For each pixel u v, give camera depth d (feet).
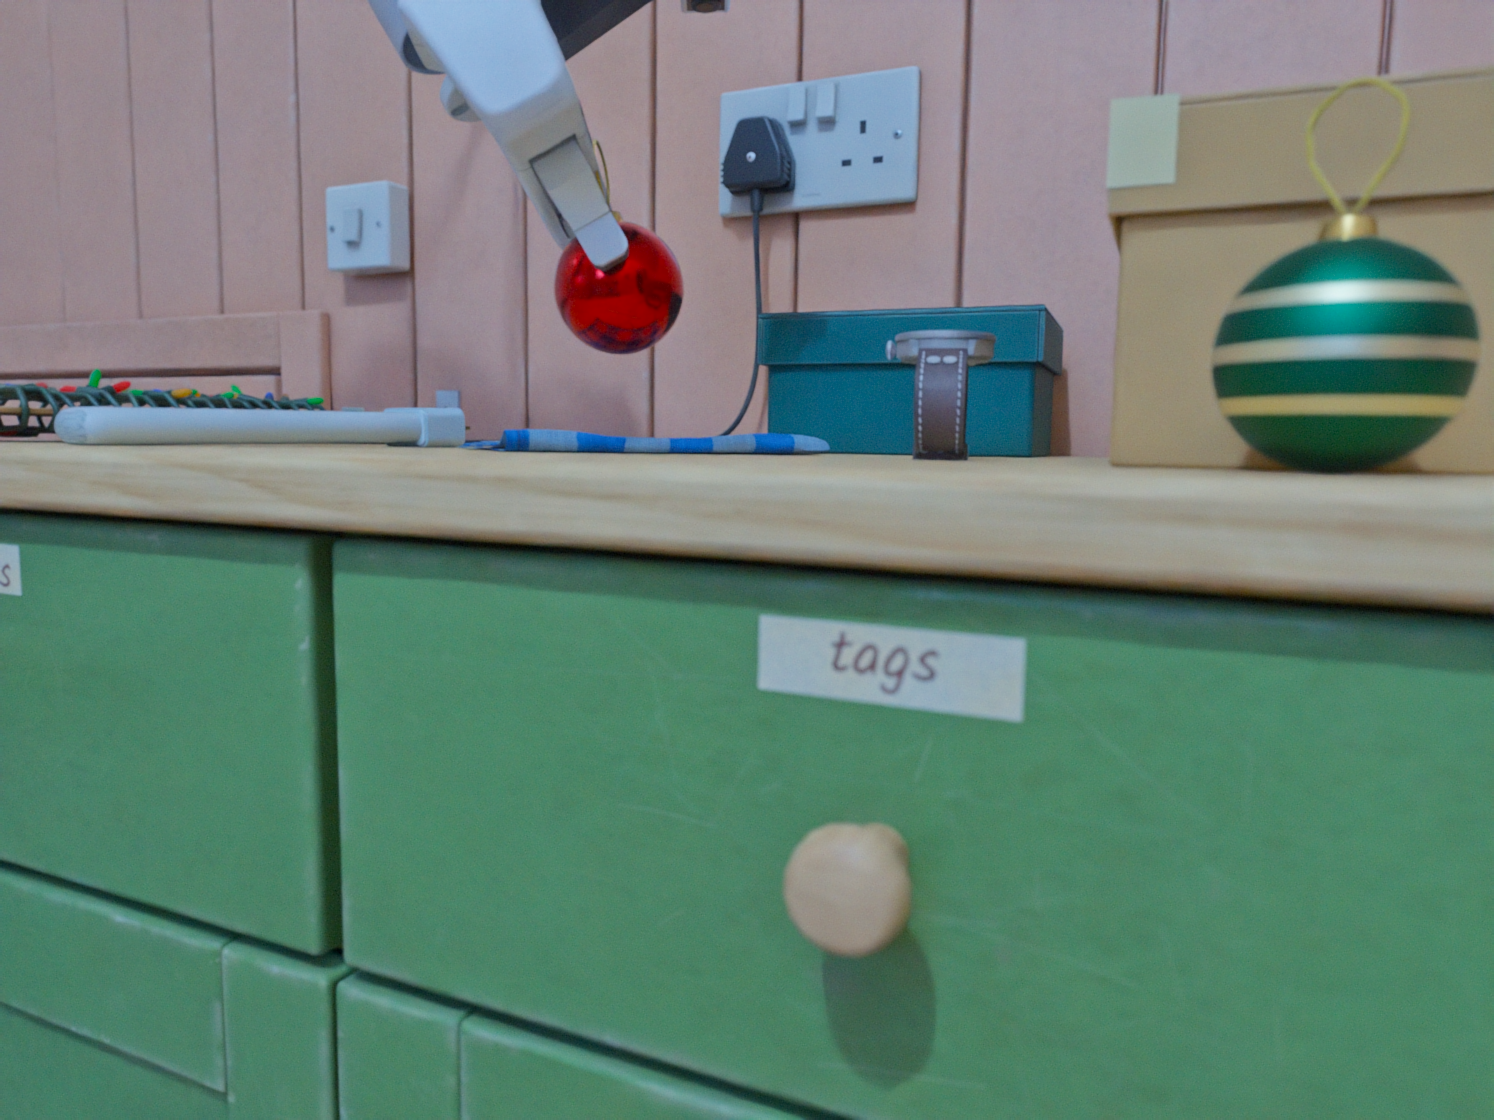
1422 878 0.744
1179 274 1.086
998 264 2.300
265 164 3.207
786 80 2.470
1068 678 0.837
